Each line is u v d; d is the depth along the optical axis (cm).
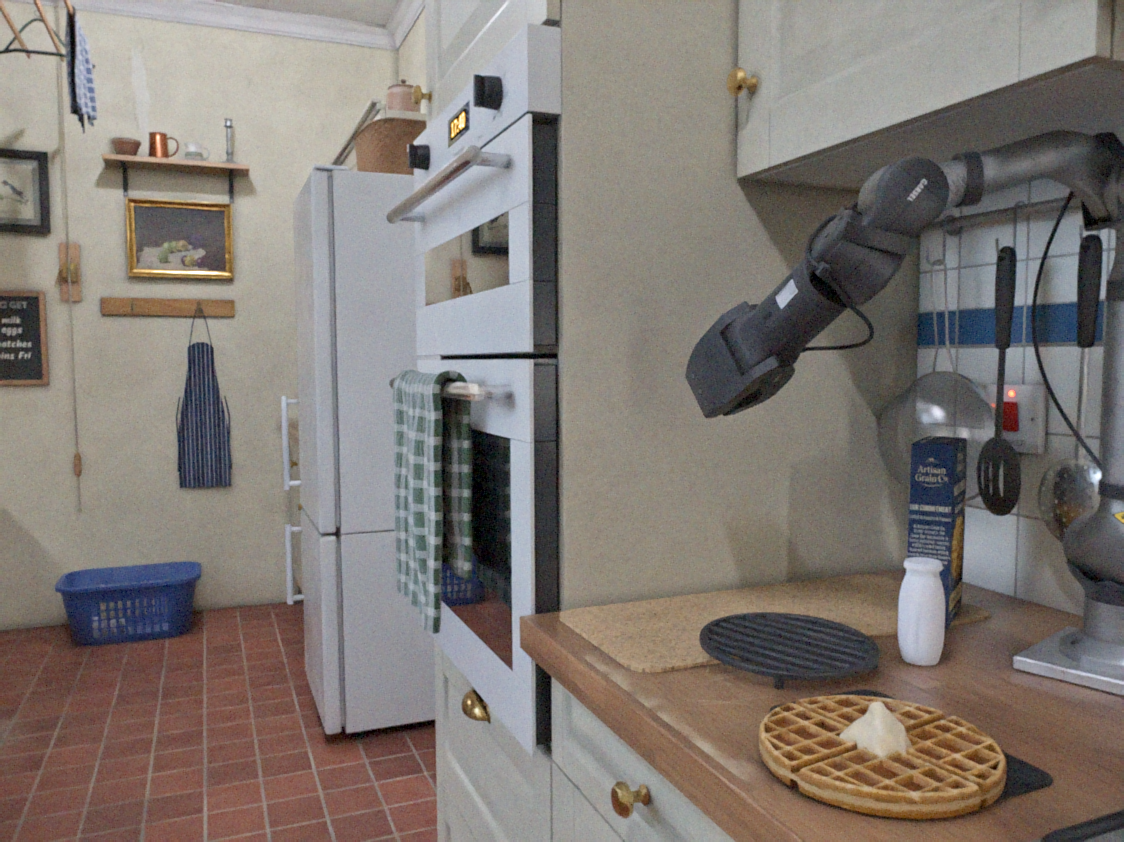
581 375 106.4
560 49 102.8
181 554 423.4
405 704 284.3
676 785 70.5
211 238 417.2
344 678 276.6
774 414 117.8
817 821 58.0
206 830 226.5
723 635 91.8
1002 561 114.0
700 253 111.7
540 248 104.8
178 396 418.1
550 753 111.5
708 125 110.8
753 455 117.0
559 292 106.0
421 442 125.2
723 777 64.2
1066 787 62.3
